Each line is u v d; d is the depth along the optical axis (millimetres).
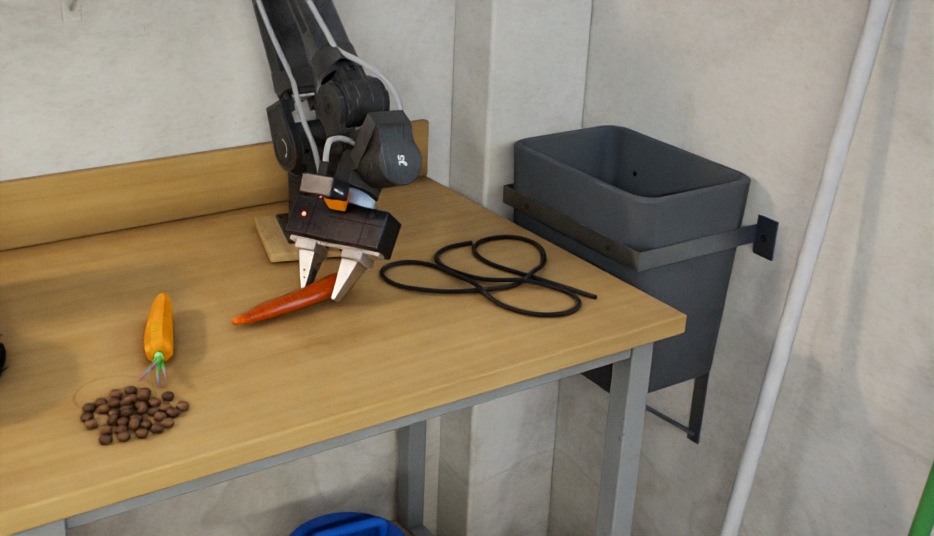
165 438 1125
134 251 1535
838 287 1537
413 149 1381
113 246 1547
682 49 1679
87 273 1466
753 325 1678
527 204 1694
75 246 1542
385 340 1331
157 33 1551
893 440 1516
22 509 1015
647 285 1556
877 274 1481
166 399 1186
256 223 1608
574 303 1443
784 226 1591
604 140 1800
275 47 1483
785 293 1615
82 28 1493
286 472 1955
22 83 1477
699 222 1560
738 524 1590
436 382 1247
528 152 1668
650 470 1943
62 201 1537
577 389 2064
